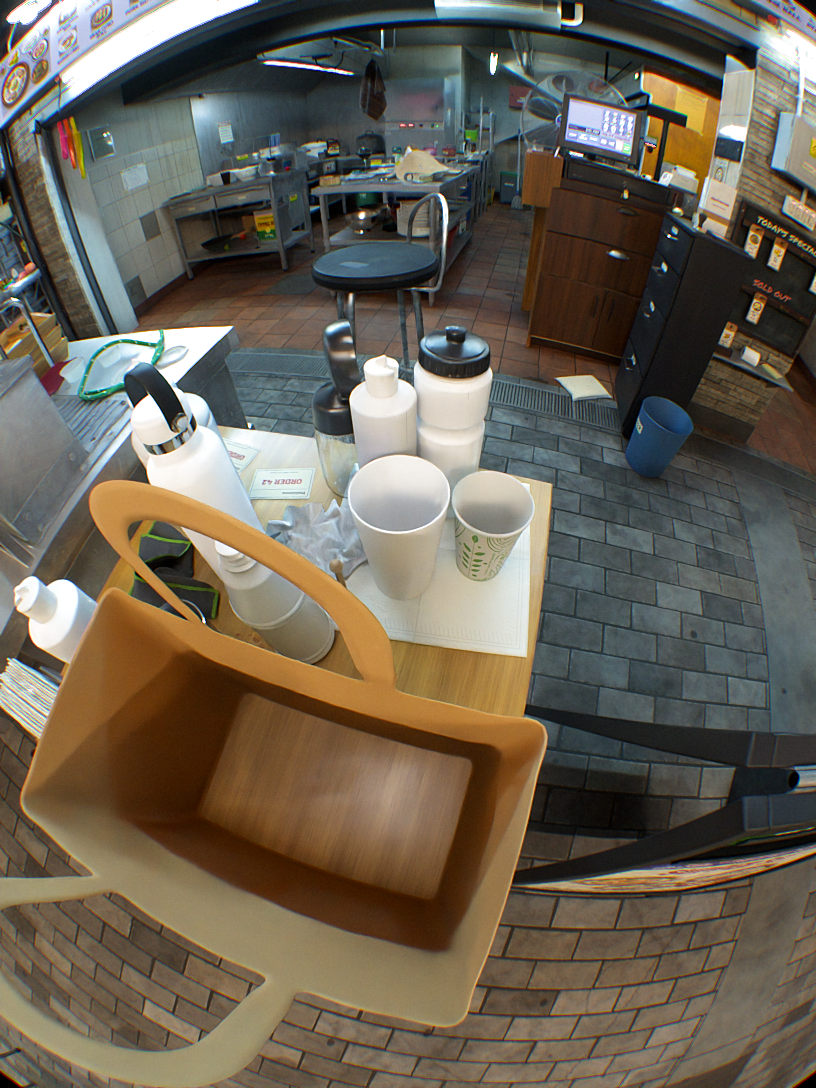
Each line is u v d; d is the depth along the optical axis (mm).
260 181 2184
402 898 268
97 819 176
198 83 1623
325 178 1759
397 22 950
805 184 533
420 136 3120
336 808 331
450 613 440
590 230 1431
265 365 2052
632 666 1137
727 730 208
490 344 2119
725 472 1599
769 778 706
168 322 2565
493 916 121
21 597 213
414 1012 92
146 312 2778
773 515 1456
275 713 382
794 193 643
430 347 335
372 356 2052
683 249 957
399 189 1740
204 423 377
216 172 2714
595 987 582
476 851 203
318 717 380
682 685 1089
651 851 231
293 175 2408
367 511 399
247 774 346
